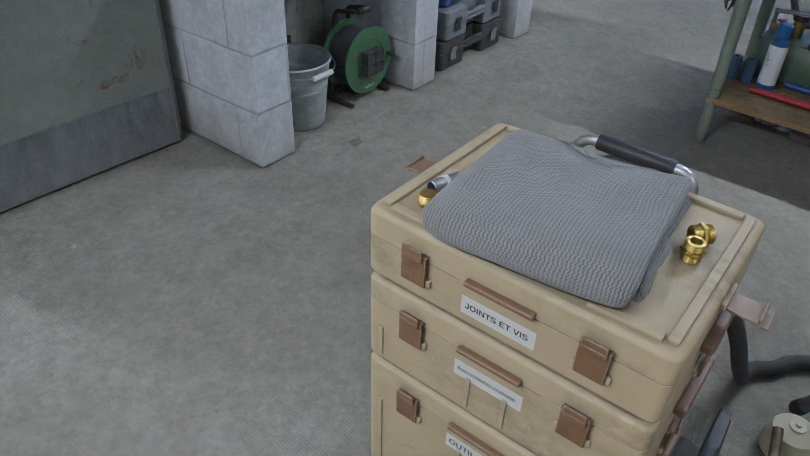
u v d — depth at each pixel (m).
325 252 1.915
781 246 2.002
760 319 0.775
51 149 2.043
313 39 2.941
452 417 1.004
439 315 0.913
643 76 3.000
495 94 2.795
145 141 2.282
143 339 1.622
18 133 1.946
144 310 1.703
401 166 2.307
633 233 0.765
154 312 1.698
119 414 1.441
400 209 0.887
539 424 0.882
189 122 2.445
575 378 0.799
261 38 2.031
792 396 1.534
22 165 1.995
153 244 1.921
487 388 0.916
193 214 2.045
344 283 1.811
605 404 0.794
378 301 0.989
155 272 1.823
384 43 2.664
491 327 0.852
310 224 2.022
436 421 1.038
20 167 1.993
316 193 2.158
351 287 1.798
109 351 1.587
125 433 1.403
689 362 0.749
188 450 1.375
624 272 0.716
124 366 1.551
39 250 1.883
